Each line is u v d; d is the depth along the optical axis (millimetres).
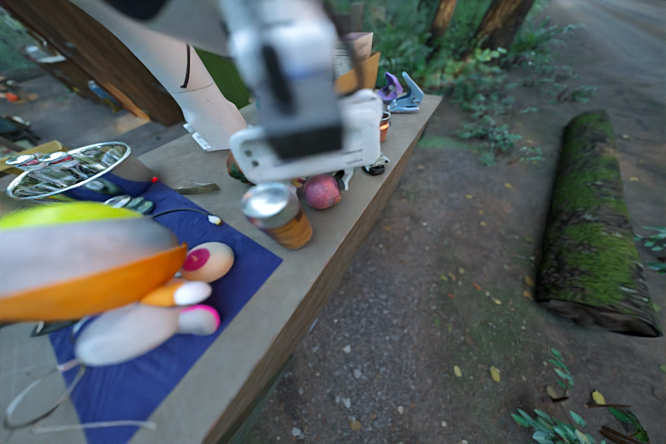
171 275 160
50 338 200
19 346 198
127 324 136
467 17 4200
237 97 2073
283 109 64
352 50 64
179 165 412
